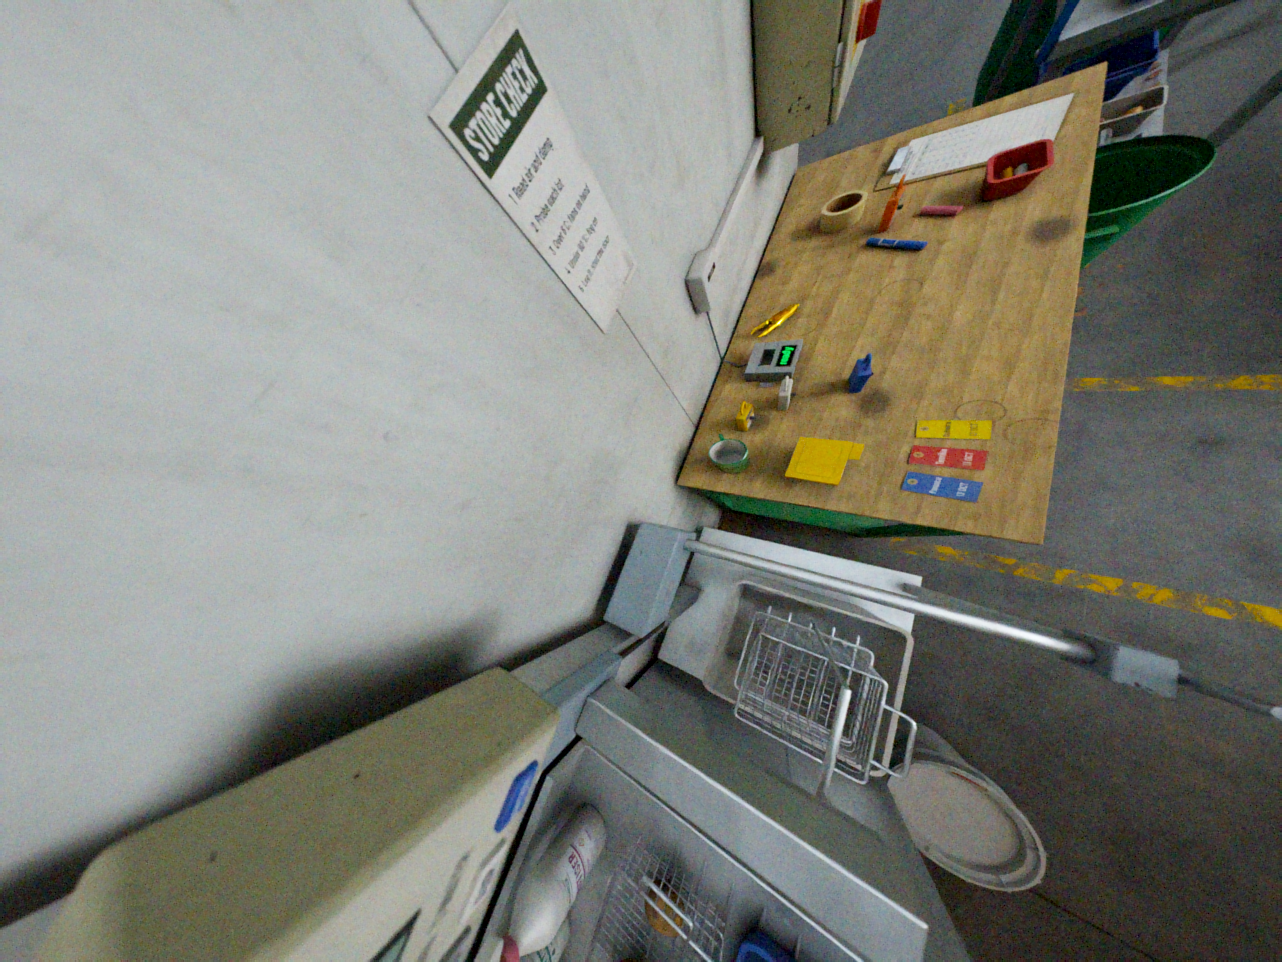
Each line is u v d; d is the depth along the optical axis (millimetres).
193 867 90
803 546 1284
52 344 106
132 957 73
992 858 697
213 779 171
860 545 1198
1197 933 678
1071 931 742
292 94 134
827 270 732
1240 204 1056
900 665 528
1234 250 1023
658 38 309
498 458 277
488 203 214
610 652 393
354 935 98
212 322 132
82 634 125
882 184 744
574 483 386
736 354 765
